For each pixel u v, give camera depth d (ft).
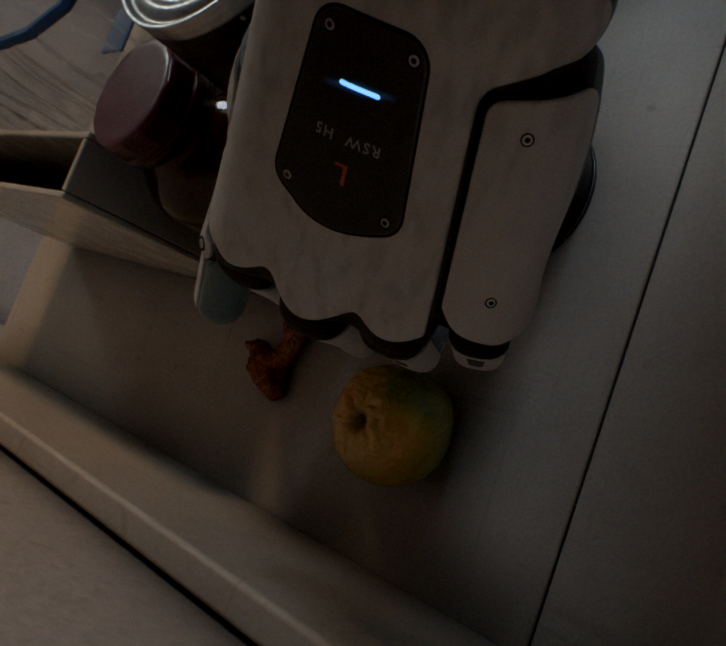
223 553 0.897
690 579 0.828
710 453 0.856
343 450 1.005
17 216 1.614
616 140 1.066
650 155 1.025
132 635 0.723
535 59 0.336
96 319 1.804
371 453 0.964
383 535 1.096
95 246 1.670
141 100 0.909
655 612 0.839
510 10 0.321
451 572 1.010
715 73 1.012
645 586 0.854
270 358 1.302
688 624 0.815
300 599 0.823
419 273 0.433
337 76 0.375
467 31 0.334
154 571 0.933
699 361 0.897
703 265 0.931
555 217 0.403
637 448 0.909
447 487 1.056
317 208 0.431
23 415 1.325
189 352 1.531
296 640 0.736
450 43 0.341
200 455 1.407
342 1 0.351
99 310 1.808
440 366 1.130
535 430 1.000
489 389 1.064
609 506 0.908
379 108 0.376
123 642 0.701
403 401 0.966
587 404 0.967
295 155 0.420
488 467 1.026
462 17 0.330
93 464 1.130
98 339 1.768
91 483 1.039
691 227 0.956
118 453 1.289
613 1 0.336
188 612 0.836
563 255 1.059
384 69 0.362
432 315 0.455
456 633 0.913
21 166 1.516
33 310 2.025
